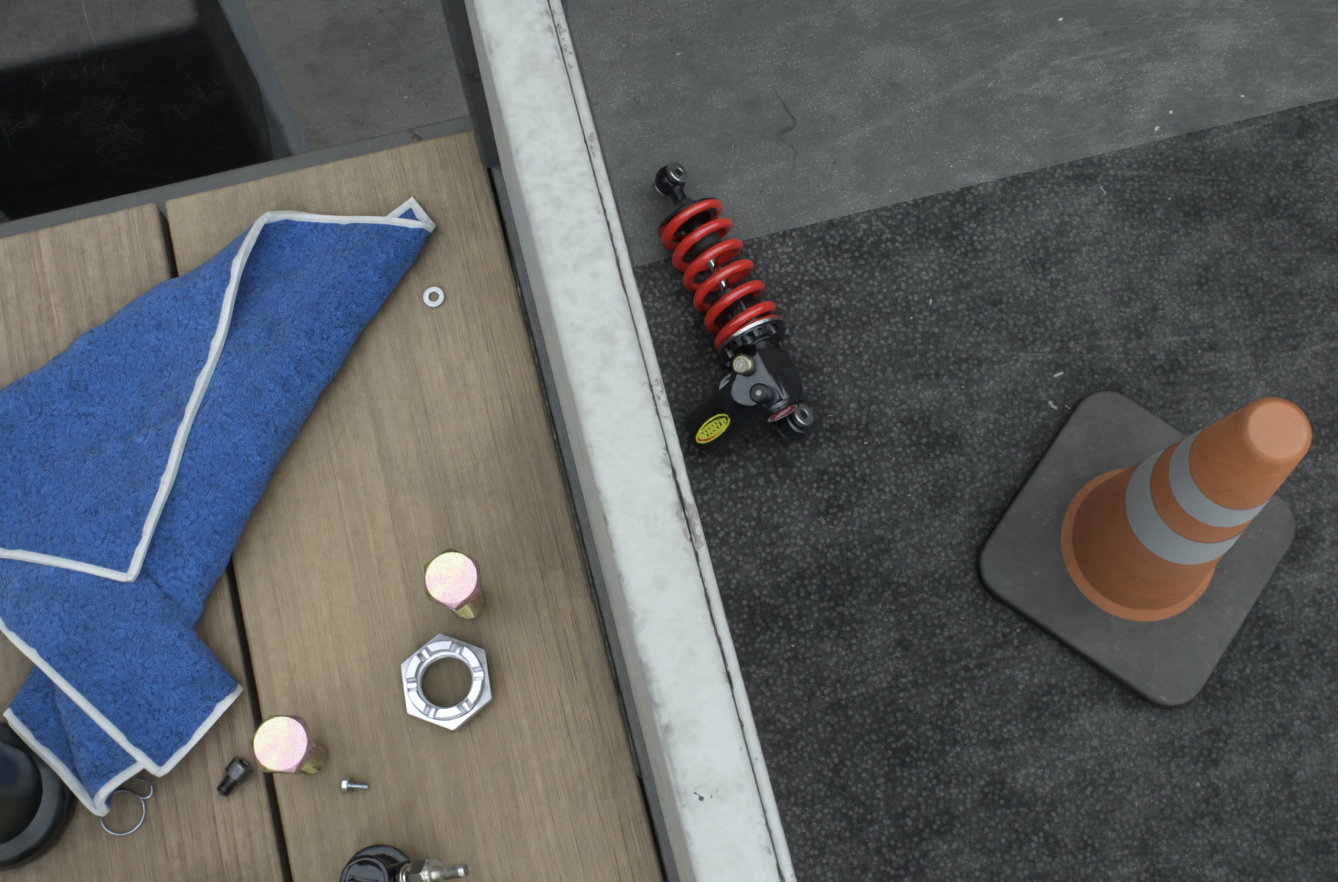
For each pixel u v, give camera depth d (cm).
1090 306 193.4
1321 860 176.5
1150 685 179.2
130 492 93.3
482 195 101.4
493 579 94.9
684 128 199.2
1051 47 202.6
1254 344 192.3
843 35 202.8
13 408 95.4
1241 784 178.6
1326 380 191.2
